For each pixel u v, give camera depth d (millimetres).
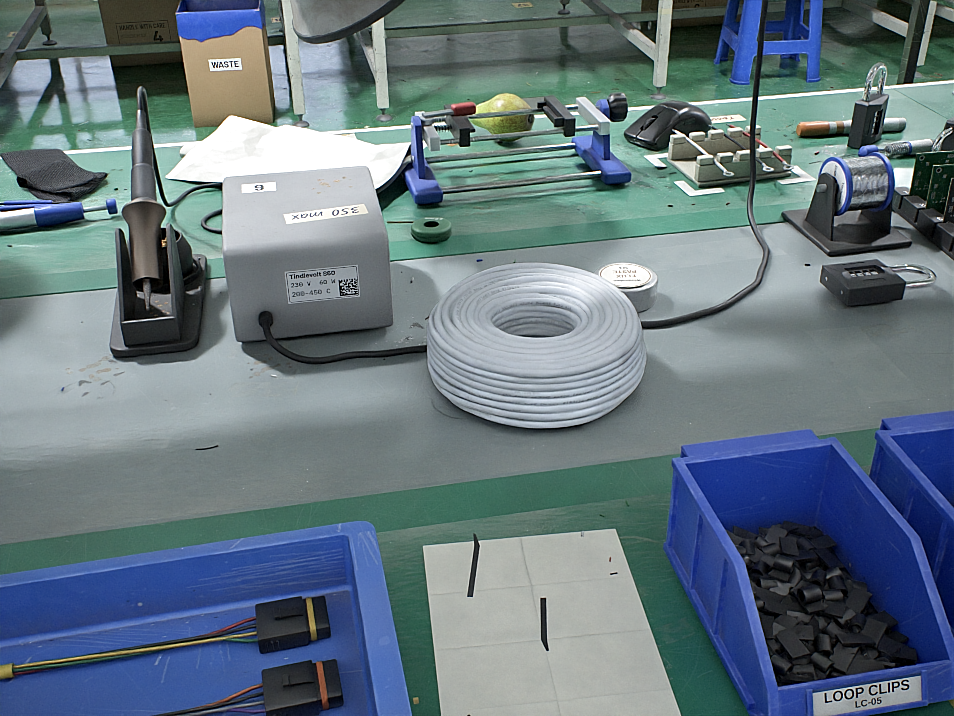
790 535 647
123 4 4369
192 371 869
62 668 588
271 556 614
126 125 3842
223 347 901
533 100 4021
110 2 4354
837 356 873
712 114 1398
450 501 718
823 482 657
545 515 704
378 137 1343
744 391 830
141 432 795
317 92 4152
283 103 4039
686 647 603
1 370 875
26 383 857
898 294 940
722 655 586
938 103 1417
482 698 573
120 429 799
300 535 615
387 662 531
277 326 892
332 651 594
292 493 730
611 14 4451
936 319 923
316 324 898
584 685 580
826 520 660
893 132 1325
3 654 597
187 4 3853
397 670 527
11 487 741
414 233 1074
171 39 4478
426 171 1194
